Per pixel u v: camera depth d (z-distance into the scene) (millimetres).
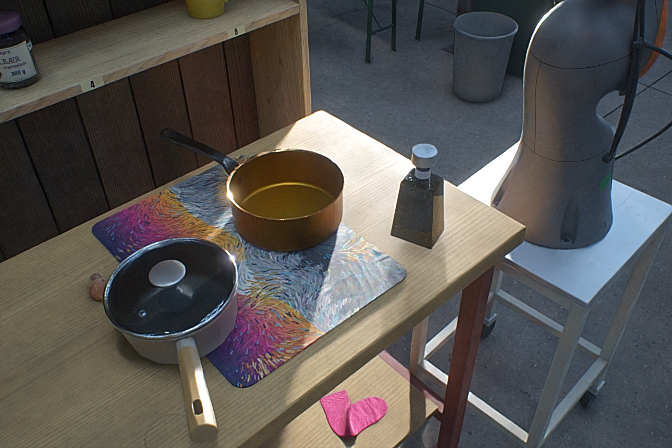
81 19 1244
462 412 1532
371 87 3122
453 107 2971
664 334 1958
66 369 940
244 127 1666
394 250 1118
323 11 3812
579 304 1151
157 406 890
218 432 859
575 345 1230
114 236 1154
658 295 2078
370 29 3191
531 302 2064
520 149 1235
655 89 3072
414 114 2930
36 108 1061
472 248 1119
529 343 1941
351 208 1206
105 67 1132
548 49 1041
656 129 2806
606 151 1159
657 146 2708
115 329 995
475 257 1102
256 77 1590
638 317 2010
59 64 1143
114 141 1424
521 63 3122
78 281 1074
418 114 2930
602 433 1712
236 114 1626
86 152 1390
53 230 1428
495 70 2890
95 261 1110
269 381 918
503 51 2837
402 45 3458
